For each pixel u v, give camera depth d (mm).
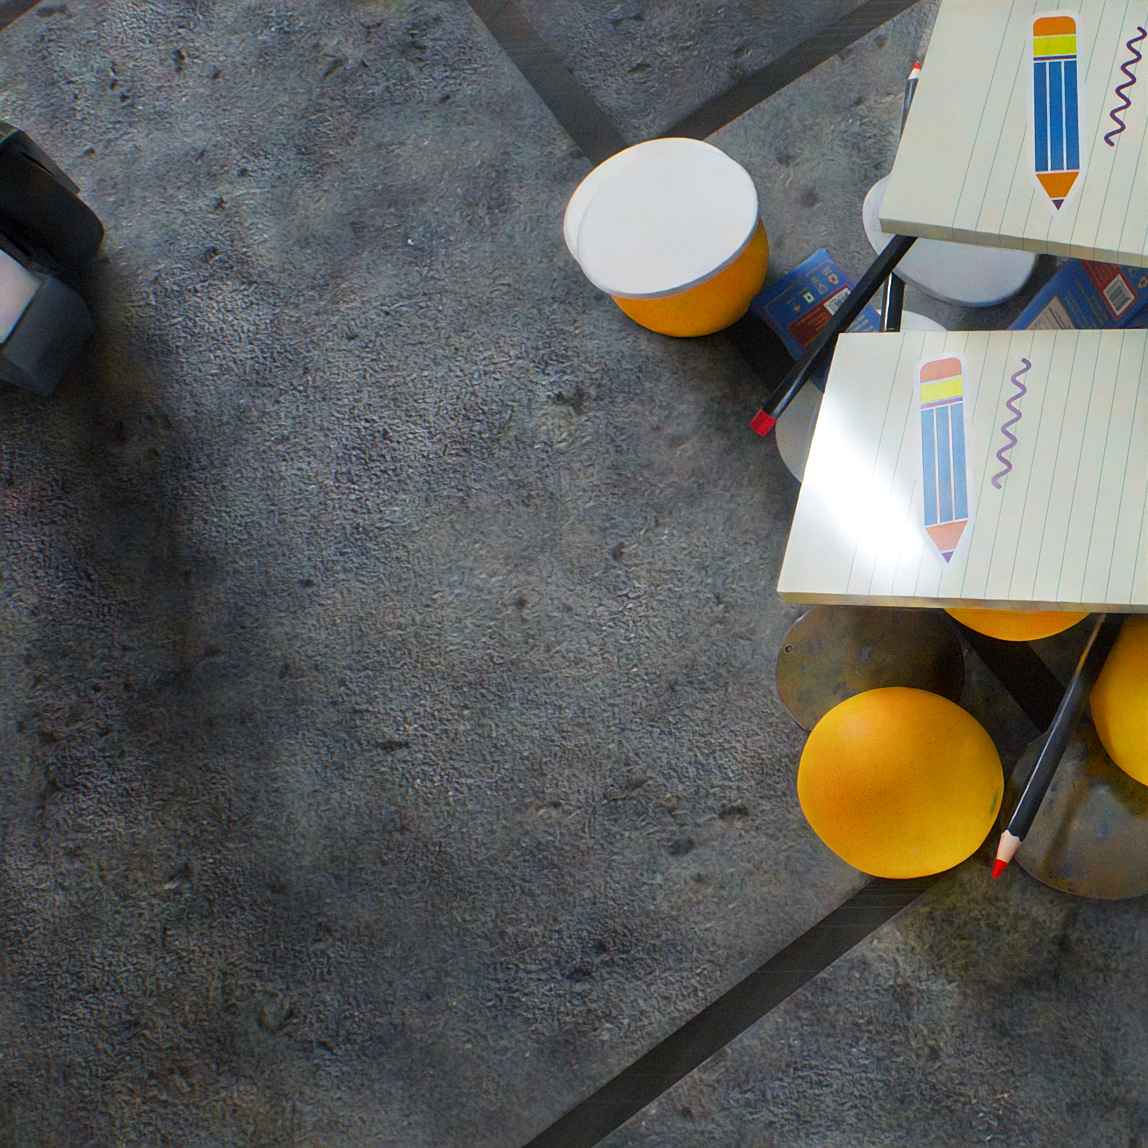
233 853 583
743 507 626
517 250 666
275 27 711
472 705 601
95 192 684
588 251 574
